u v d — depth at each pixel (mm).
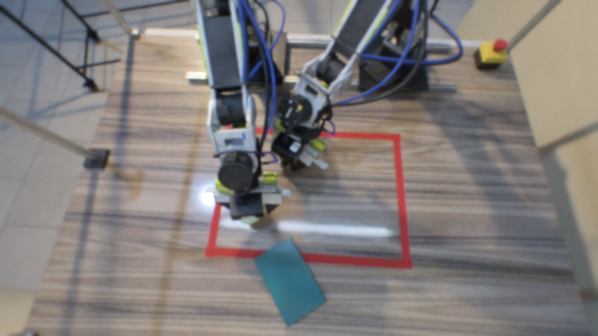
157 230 666
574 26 1006
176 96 806
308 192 698
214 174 717
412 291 614
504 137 752
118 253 647
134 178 714
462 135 755
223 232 663
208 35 411
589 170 925
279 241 655
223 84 427
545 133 1103
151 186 706
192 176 715
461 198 690
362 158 731
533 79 1178
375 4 434
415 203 686
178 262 639
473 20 1644
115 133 763
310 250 647
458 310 600
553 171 1058
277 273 608
